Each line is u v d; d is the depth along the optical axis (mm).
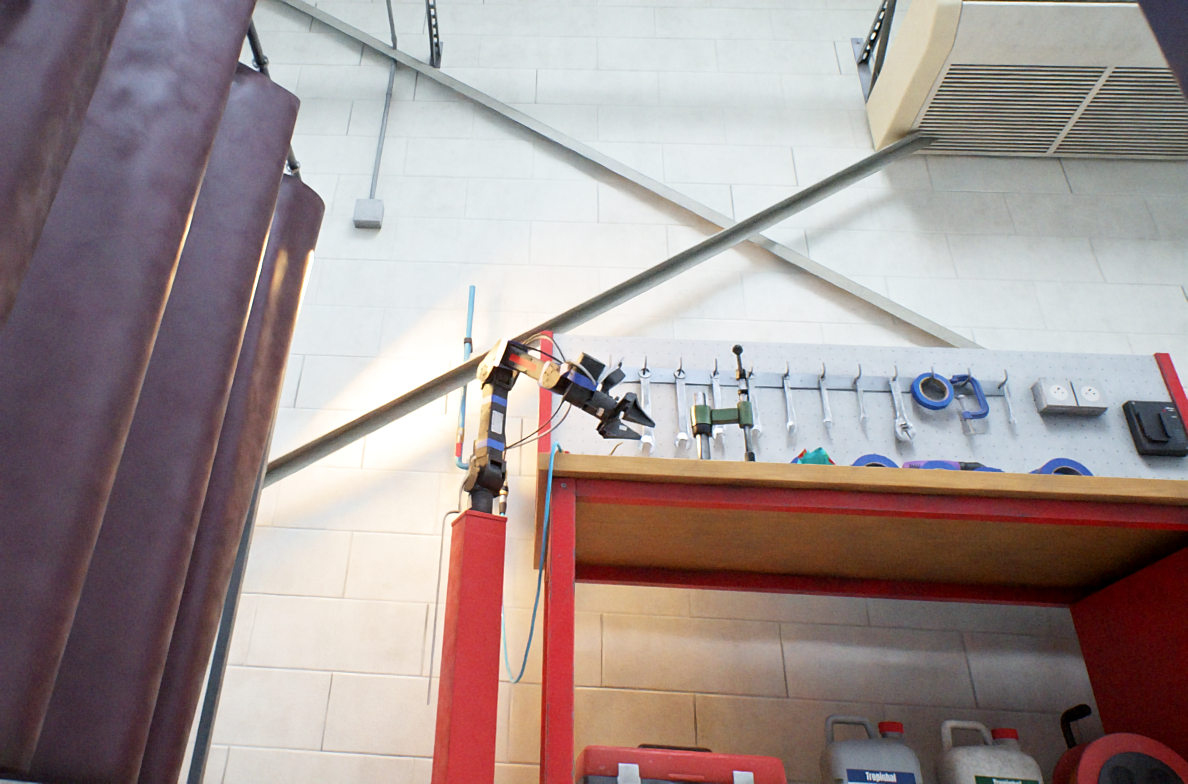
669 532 2168
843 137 3556
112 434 1429
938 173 3444
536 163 3530
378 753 2418
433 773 1851
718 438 2656
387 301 3202
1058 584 2327
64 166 1361
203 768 2064
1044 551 2125
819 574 2374
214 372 1914
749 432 2181
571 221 3371
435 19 3697
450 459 2870
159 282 1586
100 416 1415
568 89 3743
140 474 1733
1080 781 1822
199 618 1973
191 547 1770
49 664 1260
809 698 2461
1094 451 2599
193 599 1982
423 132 3636
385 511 2782
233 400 2248
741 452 2630
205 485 1831
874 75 3608
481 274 3253
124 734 1535
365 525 2760
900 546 2155
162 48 1777
